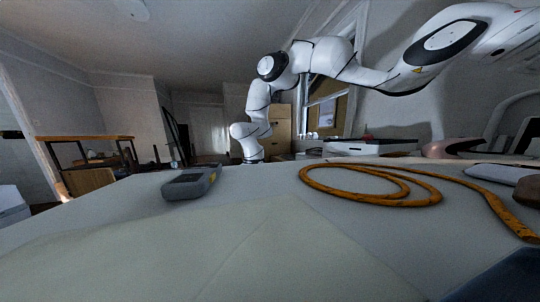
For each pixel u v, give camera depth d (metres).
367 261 0.083
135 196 0.186
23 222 0.132
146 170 2.326
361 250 0.091
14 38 1.738
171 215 0.137
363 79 0.412
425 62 0.272
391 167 0.299
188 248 0.096
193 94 4.114
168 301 0.065
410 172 0.270
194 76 3.033
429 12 0.690
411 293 0.066
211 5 1.409
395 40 0.831
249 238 0.104
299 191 0.190
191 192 0.167
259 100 0.552
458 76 0.629
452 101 0.653
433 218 0.124
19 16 1.484
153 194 0.191
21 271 0.081
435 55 0.260
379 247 0.094
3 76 1.589
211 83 3.449
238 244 0.098
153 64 2.505
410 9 0.754
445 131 0.683
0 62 1.574
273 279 0.074
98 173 1.011
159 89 3.256
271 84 0.502
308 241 0.099
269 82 0.477
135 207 0.156
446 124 0.678
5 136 1.121
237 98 3.590
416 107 0.775
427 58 0.267
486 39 0.246
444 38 0.252
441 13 0.271
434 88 0.702
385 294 0.066
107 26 1.641
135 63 2.459
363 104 1.058
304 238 0.102
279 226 0.117
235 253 0.091
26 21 1.548
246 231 0.111
